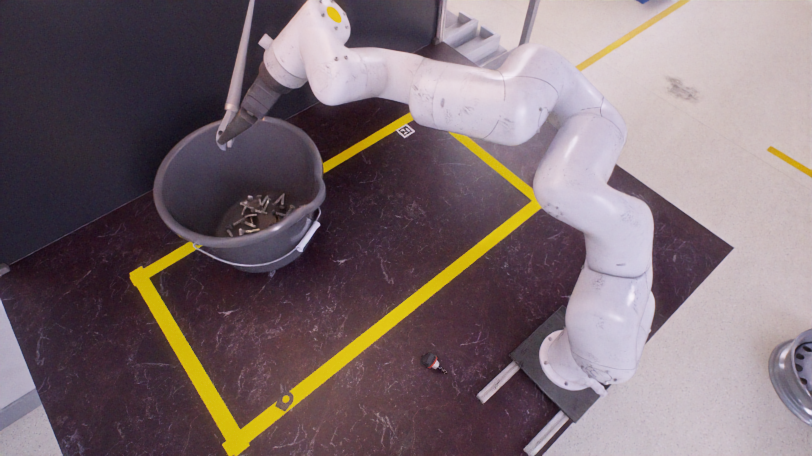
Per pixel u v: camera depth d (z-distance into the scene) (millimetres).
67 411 930
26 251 1114
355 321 1042
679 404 1695
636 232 555
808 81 2688
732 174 2297
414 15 1452
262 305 1060
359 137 1350
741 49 2844
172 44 1016
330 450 897
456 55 1561
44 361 984
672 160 2343
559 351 898
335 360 993
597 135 561
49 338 1012
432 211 1209
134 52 975
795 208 2188
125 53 965
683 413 1678
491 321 1045
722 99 2595
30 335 1015
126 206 1206
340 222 1187
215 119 1220
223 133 801
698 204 2194
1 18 795
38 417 1645
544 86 534
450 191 1246
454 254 1139
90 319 1037
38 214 1073
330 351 1004
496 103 525
